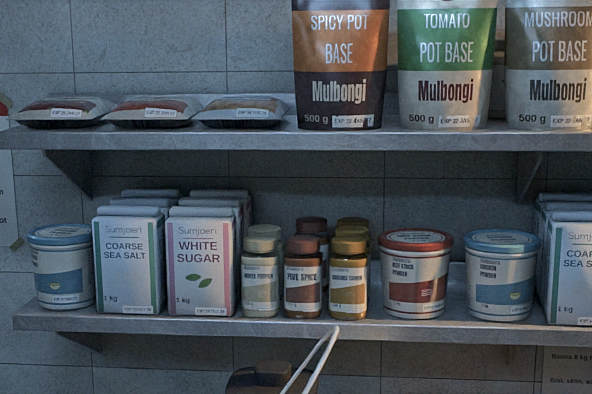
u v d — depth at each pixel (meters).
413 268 1.613
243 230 1.803
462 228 1.847
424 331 1.618
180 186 1.901
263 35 1.807
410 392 1.944
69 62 1.869
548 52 1.501
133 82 1.862
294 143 1.568
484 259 1.602
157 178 1.903
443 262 1.626
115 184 1.918
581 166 1.788
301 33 1.562
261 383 1.606
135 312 1.693
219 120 1.603
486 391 1.922
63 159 1.752
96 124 1.713
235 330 1.663
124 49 1.849
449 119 1.538
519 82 1.526
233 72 1.831
